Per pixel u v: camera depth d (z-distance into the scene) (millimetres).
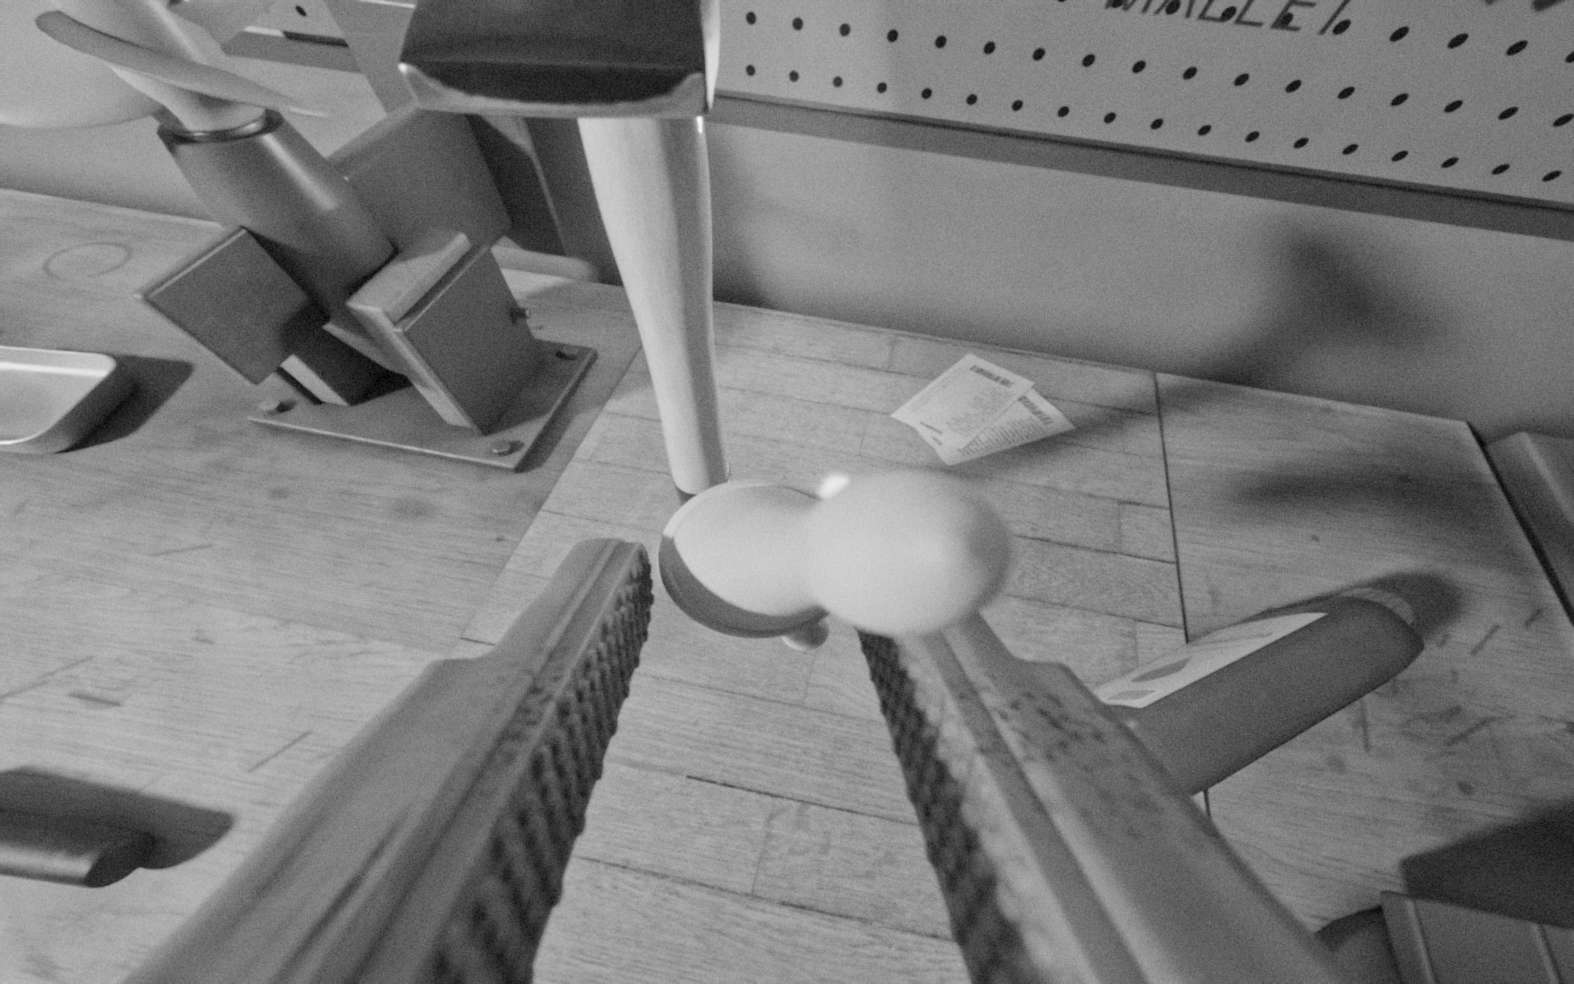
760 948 253
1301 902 274
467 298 335
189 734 292
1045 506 391
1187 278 407
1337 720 323
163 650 315
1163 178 350
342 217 282
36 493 365
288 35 374
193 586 336
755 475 395
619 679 79
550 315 480
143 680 306
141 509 362
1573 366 412
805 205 413
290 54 385
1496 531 400
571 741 60
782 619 85
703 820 279
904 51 300
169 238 514
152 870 261
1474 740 320
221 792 279
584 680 65
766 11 296
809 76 319
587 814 278
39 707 296
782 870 269
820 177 392
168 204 541
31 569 337
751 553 58
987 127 343
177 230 521
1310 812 296
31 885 256
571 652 63
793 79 322
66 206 534
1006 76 301
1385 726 322
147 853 260
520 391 416
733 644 328
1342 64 271
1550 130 278
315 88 404
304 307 306
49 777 279
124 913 252
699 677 317
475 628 326
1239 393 466
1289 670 245
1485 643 353
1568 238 337
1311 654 252
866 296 479
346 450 394
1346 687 246
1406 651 261
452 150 363
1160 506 396
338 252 290
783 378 448
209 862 263
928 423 427
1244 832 289
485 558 354
